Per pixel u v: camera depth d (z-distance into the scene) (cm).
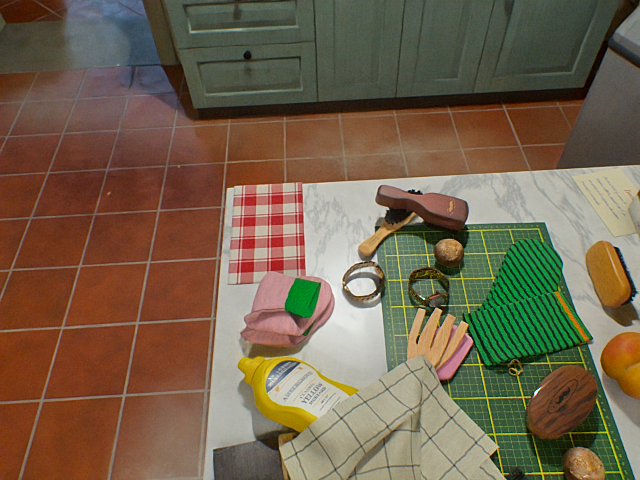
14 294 189.8
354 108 248.3
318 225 94.5
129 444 156.1
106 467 152.3
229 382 76.7
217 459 69.1
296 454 67.9
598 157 192.1
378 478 64.5
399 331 80.8
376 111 248.1
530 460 68.8
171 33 263.4
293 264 89.2
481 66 228.8
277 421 69.2
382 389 71.8
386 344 79.5
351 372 77.2
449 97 246.3
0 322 182.8
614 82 174.6
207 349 174.5
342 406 68.0
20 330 180.9
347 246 91.5
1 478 151.1
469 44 220.1
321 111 248.7
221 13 203.8
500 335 78.8
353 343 80.1
